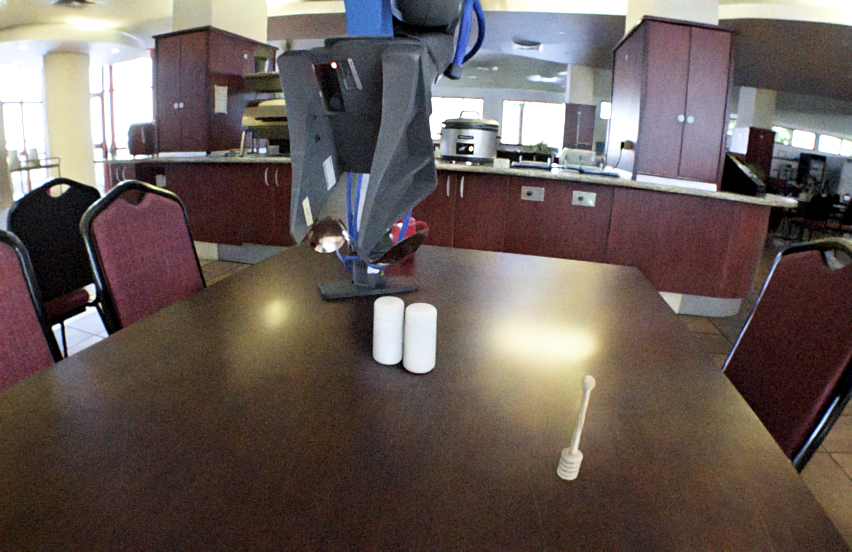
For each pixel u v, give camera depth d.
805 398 0.676
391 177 0.269
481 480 0.379
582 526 0.322
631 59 2.634
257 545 0.291
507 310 0.793
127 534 0.276
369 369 0.570
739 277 2.623
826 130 10.459
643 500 0.346
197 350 0.581
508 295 0.871
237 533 0.299
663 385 0.541
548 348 0.648
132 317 0.958
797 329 0.755
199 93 3.049
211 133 3.164
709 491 0.348
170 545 0.276
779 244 5.744
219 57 3.081
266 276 0.915
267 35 5.756
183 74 3.036
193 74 3.017
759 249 2.624
